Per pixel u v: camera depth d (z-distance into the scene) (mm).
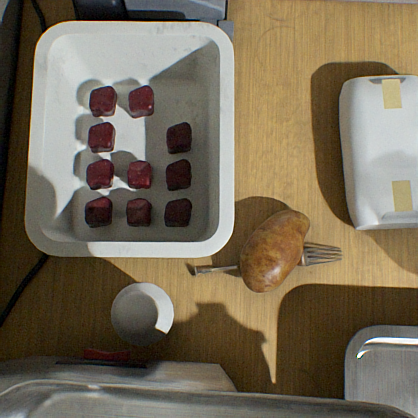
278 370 671
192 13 683
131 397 381
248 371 671
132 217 672
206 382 450
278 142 718
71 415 392
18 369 460
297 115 724
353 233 699
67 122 686
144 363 526
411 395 664
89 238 693
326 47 739
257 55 738
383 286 688
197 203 701
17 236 699
